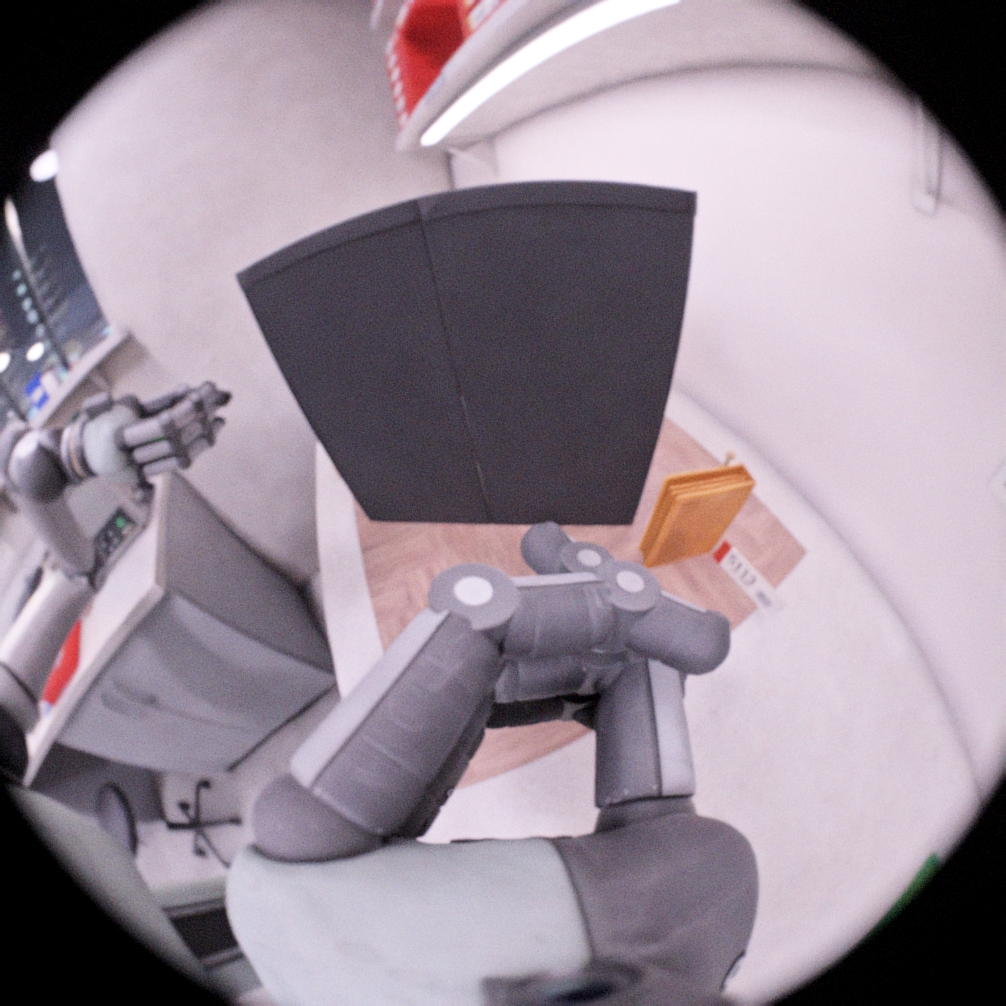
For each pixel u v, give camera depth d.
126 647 0.344
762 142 0.139
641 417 0.245
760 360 0.339
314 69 0.275
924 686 0.116
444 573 0.064
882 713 0.134
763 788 0.149
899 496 0.189
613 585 0.066
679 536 0.279
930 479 0.142
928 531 0.150
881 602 0.215
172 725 0.470
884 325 0.147
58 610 0.139
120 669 0.329
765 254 0.246
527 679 0.070
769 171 0.162
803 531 0.311
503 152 0.560
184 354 0.607
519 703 0.083
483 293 0.185
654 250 0.146
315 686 0.910
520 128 0.451
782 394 0.327
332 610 0.333
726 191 0.233
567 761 0.214
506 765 0.217
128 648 0.348
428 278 0.178
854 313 0.177
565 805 0.187
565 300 0.183
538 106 0.336
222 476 0.884
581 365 0.218
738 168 0.194
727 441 0.431
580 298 0.180
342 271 0.172
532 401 0.248
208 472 0.834
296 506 1.185
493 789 0.204
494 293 0.184
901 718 0.114
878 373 0.178
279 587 1.126
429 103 0.276
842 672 0.189
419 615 0.057
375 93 0.459
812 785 0.128
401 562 0.365
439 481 0.333
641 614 0.061
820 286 0.201
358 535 0.398
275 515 1.124
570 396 0.240
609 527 0.363
